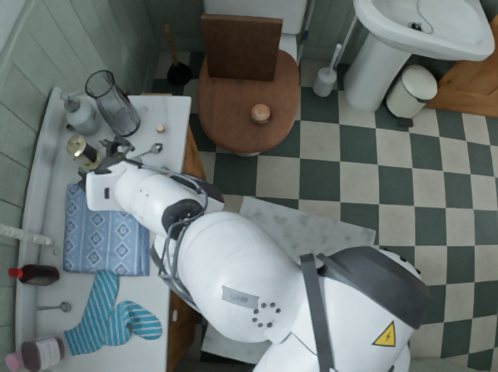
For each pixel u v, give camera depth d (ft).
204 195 1.805
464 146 5.706
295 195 5.373
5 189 2.095
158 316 2.406
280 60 4.280
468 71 4.498
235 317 0.927
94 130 2.717
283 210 3.285
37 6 2.088
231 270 0.958
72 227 2.463
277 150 5.549
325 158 5.541
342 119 5.729
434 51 3.197
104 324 2.342
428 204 5.398
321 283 0.953
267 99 4.126
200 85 4.167
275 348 0.956
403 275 0.869
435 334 4.834
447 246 5.220
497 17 3.280
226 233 1.124
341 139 5.634
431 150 5.652
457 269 5.120
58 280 2.433
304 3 3.890
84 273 2.460
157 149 2.727
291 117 4.084
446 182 5.509
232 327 0.940
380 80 4.963
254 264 0.963
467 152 5.677
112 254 2.475
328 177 5.462
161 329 2.373
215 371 3.992
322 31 5.225
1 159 2.021
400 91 5.179
